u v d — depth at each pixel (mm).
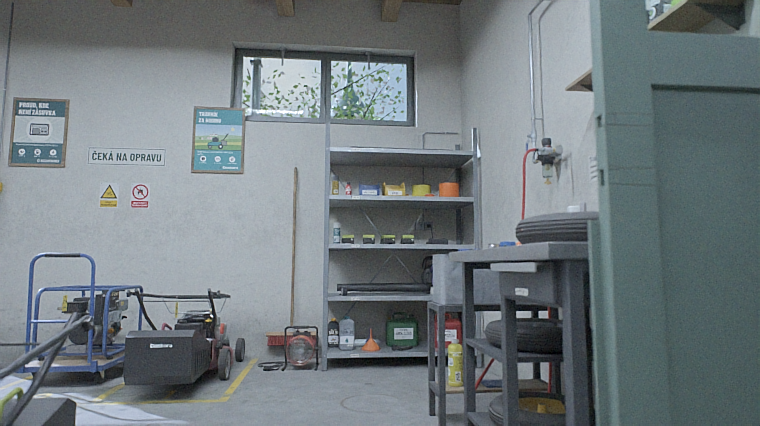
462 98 4242
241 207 3979
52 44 3958
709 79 1045
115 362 3101
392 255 4069
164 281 3853
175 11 4096
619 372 958
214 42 4103
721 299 1006
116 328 3488
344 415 2394
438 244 3588
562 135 2403
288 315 3927
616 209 994
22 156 3832
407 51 4311
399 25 4296
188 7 4111
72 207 3839
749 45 1062
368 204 3849
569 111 2336
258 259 3949
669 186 1023
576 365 1144
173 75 4036
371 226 4077
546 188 2572
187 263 3887
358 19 4261
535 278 1302
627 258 985
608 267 991
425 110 4237
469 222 3977
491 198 3445
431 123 4230
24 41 3937
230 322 3873
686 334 991
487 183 3537
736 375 991
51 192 3835
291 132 4090
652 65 1036
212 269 3902
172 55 4053
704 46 1052
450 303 2255
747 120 1056
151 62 4028
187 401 2631
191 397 2712
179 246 3894
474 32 3912
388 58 4344
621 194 999
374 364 3631
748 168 1044
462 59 4260
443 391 2184
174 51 4058
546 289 1235
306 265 3985
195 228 3922
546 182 2432
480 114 3725
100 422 2278
